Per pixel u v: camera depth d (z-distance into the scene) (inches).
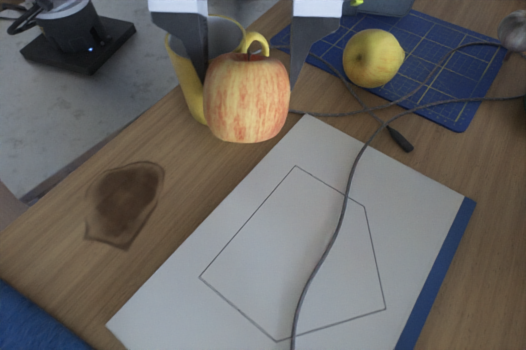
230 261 10.95
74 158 16.79
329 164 13.27
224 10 24.89
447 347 9.71
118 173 13.16
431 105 15.25
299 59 10.21
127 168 13.33
